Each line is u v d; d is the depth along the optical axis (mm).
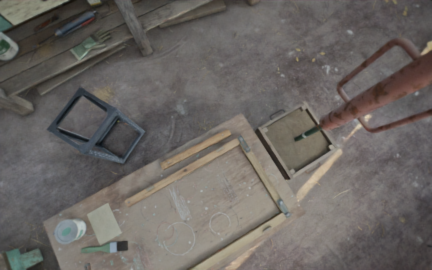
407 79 544
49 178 1575
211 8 1876
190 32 1869
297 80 1764
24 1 1000
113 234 1099
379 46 1845
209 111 1699
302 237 1484
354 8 1939
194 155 1197
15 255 1237
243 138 1177
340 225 1502
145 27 1587
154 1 1643
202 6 1881
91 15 1569
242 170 1178
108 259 1072
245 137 1222
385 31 1882
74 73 1752
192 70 1783
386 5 1951
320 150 1361
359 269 1435
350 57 1817
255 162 1151
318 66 1796
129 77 1768
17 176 1577
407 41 529
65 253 1077
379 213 1520
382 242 1474
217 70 1783
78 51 1519
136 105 1710
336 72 1783
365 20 1908
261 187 1157
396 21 1909
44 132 1657
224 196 1146
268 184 1124
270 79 1766
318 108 1708
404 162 1607
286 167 1301
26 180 1571
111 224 1111
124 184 1159
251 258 1453
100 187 1561
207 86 1749
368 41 1856
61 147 1630
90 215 1121
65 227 1031
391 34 1875
